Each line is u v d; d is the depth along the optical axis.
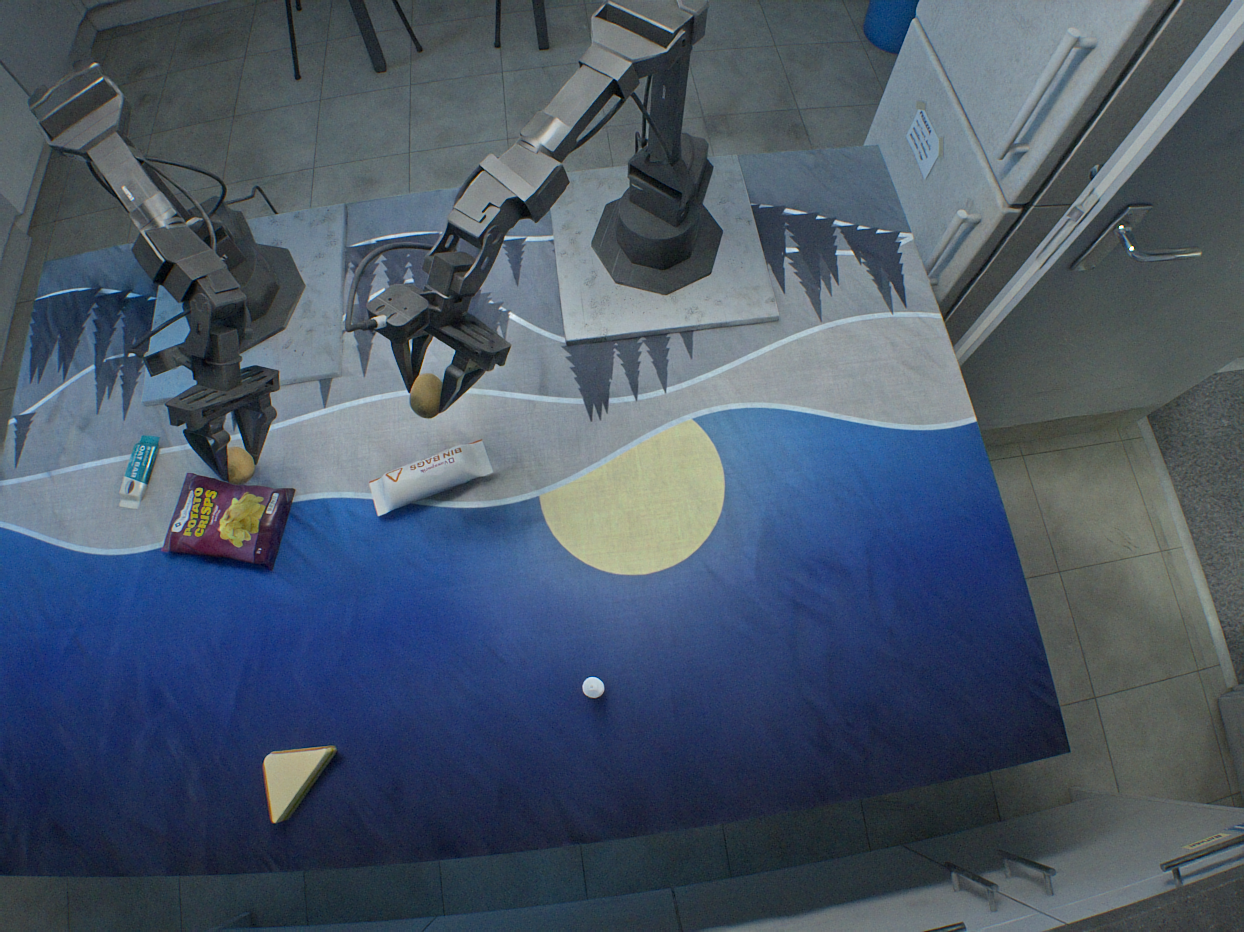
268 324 1.072
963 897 0.990
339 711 0.896
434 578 0.959
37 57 2.082
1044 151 1.153
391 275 1.131
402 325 0.628
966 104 1.361
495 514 0.991
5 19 1.914
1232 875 0.702
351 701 0.901
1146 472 1.824
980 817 1.530
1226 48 0.610
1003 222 1.342
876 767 0.870
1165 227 0.909
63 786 0.852
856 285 1.121
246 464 0.808
